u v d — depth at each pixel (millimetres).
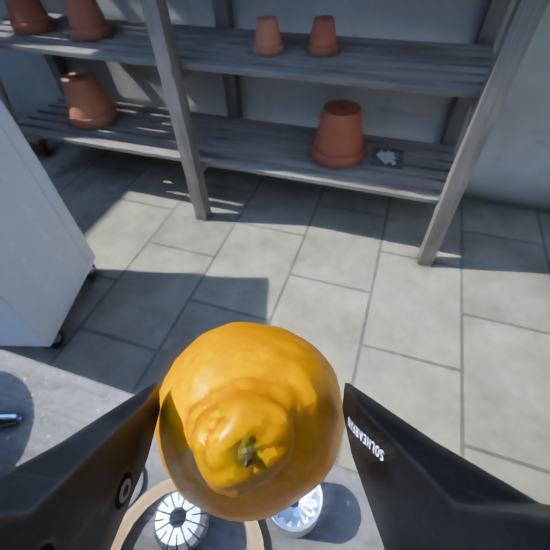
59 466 73
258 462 93
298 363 117
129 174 2092
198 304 1457
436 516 70
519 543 52
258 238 1702
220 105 1930
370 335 1338
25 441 356
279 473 105
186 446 104
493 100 1027
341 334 1345
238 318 1407
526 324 1348
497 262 1557
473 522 61
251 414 94
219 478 91
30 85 2246
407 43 1374
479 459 1053
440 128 1658
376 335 1337
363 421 102
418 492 76
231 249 1659
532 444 1076
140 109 1974
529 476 1022
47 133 1822
